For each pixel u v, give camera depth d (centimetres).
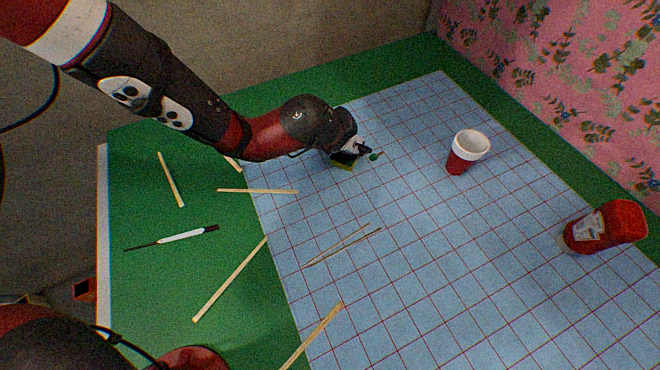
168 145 81.5
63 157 91.7
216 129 40.4
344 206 69.2
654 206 65.7
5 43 64.5
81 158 95.0
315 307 56.8
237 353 52.8
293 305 57.1
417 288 58.3
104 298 59.1
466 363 51.0
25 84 72.1
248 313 56.5
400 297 57.4
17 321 24.4
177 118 35.4
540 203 68.3
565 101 74.8
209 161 77.9
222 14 81.6
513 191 70.3
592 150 73.4
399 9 110.8
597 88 67.0
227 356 52.6
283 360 52.0
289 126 43.8
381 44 120.6
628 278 58.4
